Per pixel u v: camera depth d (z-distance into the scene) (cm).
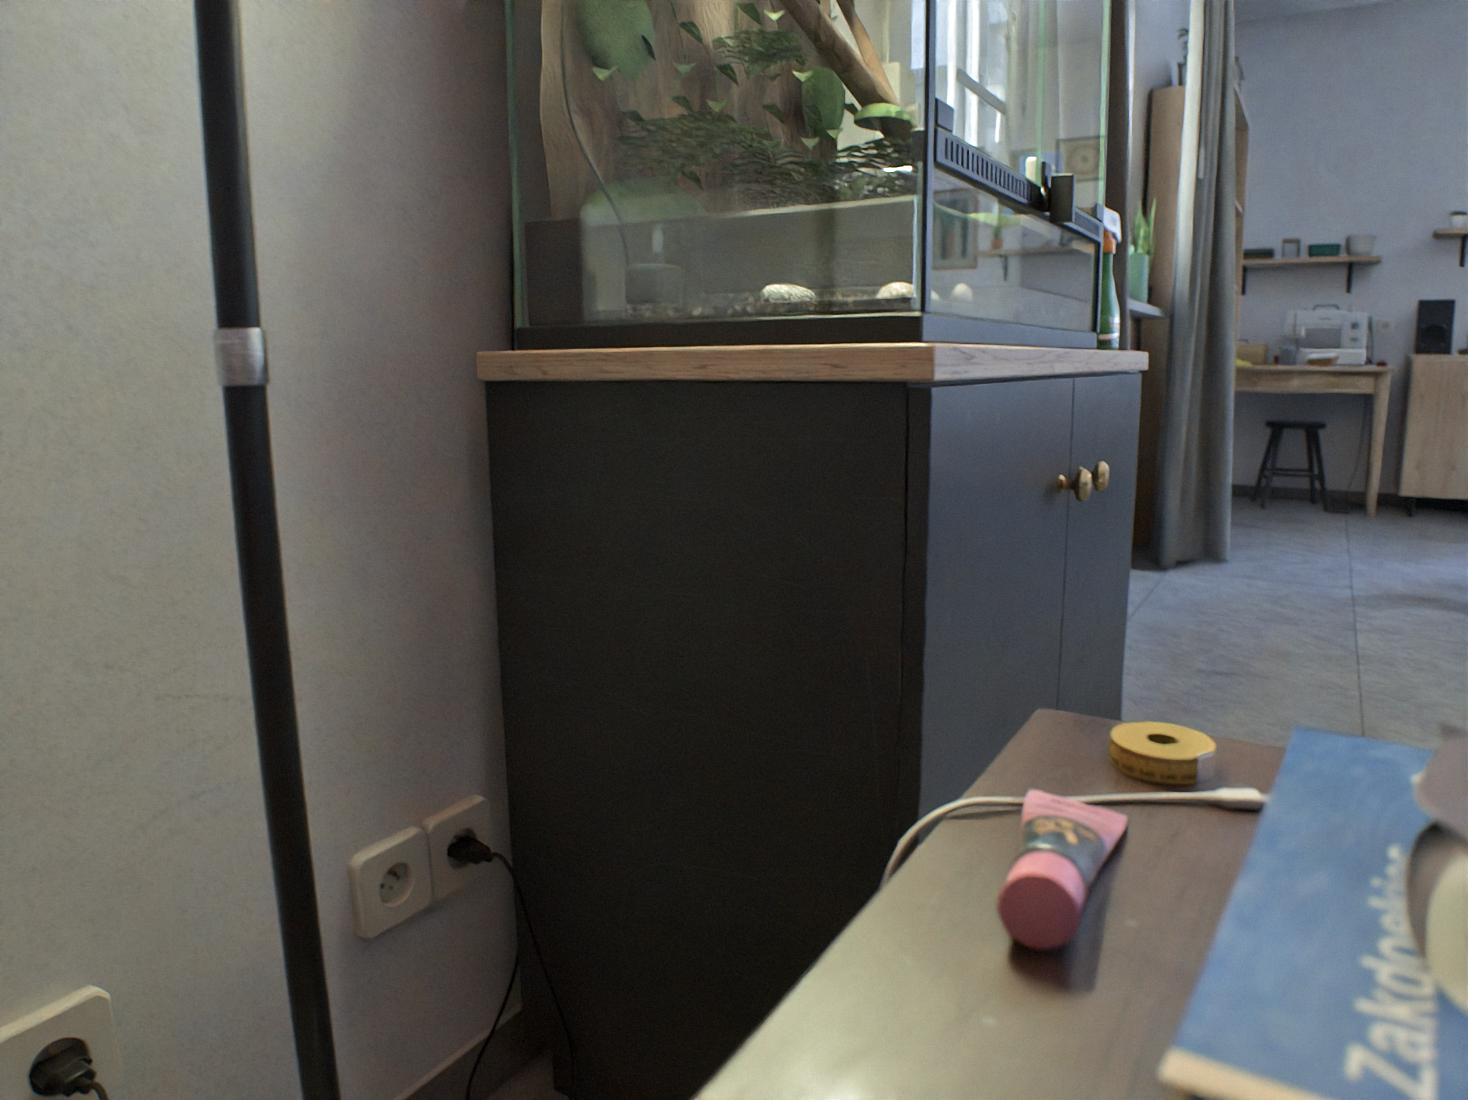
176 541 70.8
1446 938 24.7
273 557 54.7
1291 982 21.7
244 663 76.3
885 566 72.3
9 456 60.8
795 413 74.1
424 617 91.7
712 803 84.2
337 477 82.3
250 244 51.8
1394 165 490.2
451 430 92.6
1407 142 485.6
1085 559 118.2
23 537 61.9
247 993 78.5
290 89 75.1
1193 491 367.7
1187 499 362.1
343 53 78.7
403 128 84.6
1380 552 391.0
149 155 66.5
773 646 78.4
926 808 75.4
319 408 80.2
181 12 67.2
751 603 78.9
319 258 78.8
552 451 87.3
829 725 76.9
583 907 94.5
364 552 85.3
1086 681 125.5
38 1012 64.2
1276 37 508.0
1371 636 272.1
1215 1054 19.5
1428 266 489.8
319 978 59.5
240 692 76.2
